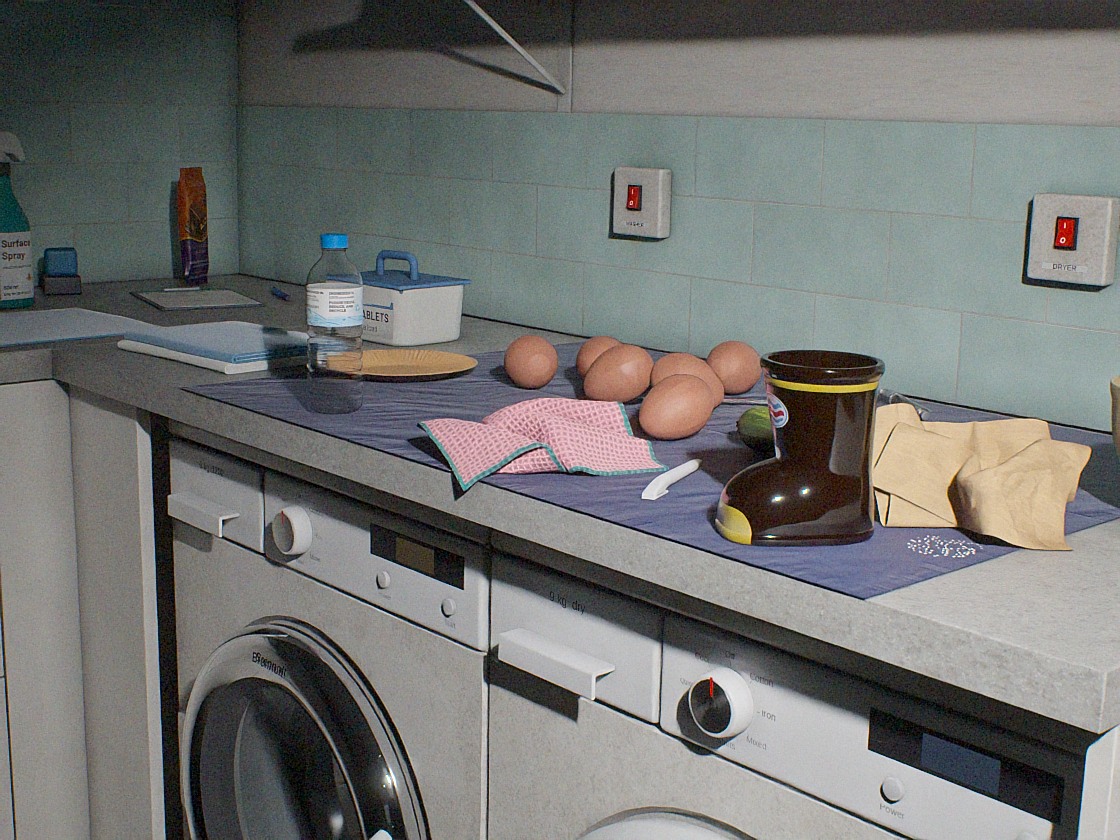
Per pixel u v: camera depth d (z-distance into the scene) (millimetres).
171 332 1882
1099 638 910
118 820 1960
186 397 1636
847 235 1726
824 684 1083
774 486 1084
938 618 941
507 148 2152
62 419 1915
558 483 1256
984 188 1586
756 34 1798
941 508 1138
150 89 2582
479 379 1728
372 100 2394
